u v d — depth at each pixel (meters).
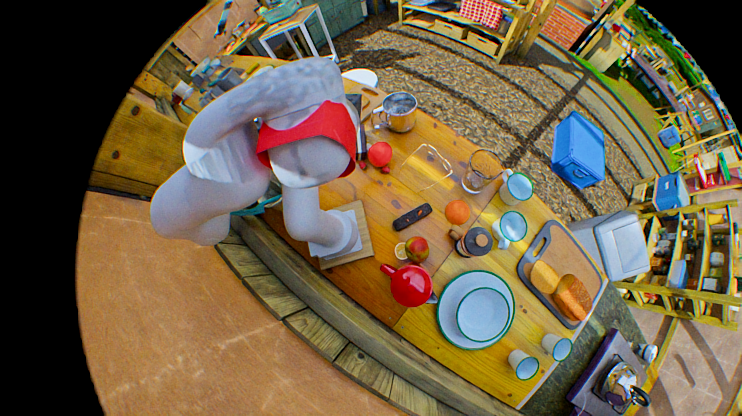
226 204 0.145
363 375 0.356
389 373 0.424
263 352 0.263
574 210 1.585
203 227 0.193
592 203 1.586
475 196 0.666
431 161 0.656
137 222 0.125
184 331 0.154
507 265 0.680
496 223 0.629
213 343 0.190
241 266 0.334
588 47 1.146
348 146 0.157
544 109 1.526
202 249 0.296
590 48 1.137
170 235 0.133
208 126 0.080
